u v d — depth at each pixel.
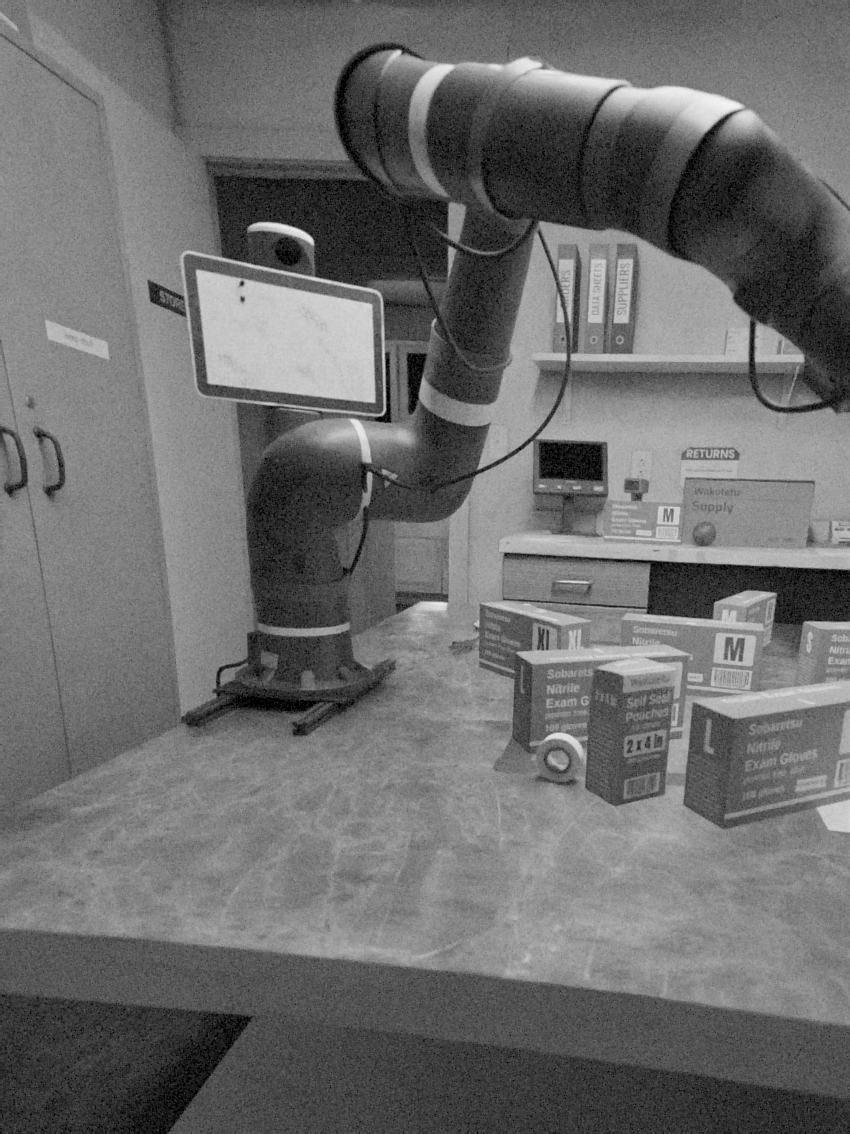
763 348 2.509
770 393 2.539
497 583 2.847
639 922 0.600
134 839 0.704
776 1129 1.023
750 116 0.514
